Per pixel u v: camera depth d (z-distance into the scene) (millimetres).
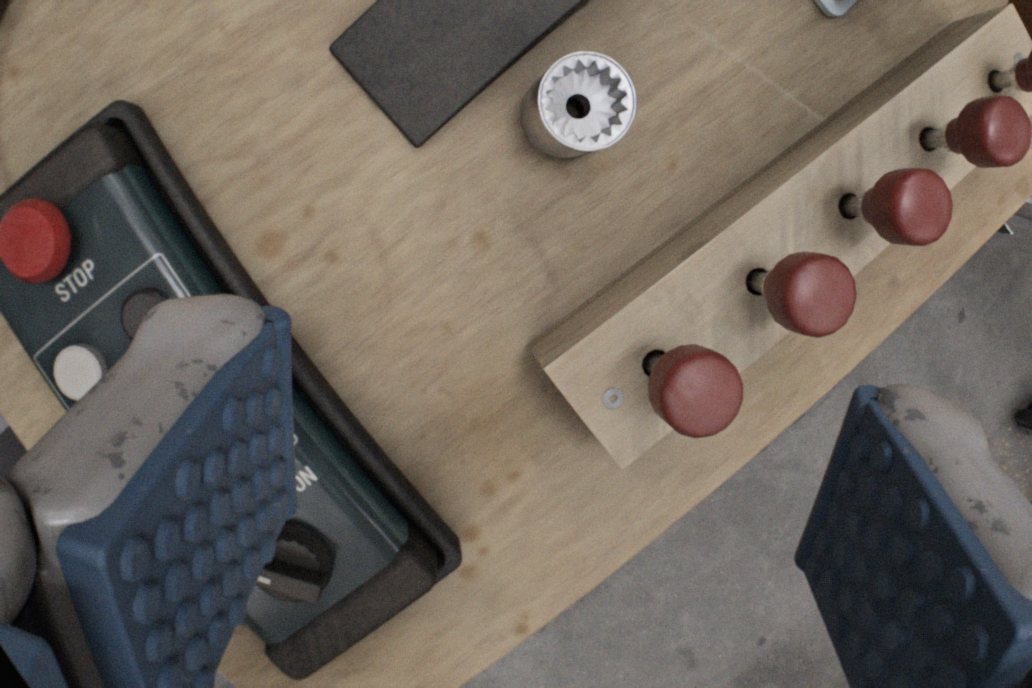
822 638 1268
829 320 209
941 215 223
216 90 226
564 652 1099
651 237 280
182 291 194
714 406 196
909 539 59
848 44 312
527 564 262
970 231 334
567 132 243
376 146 246
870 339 315
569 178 270
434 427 251
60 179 178
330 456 213
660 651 1156
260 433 57
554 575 265
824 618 70
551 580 265
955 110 282
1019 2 339
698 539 1182
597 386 232
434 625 249
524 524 262
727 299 248
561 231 269
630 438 236
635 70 279
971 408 1384
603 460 273
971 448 65
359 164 244
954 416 69
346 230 242
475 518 256
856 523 67
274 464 62
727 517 1201
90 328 182
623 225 277
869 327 314
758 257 252
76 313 180
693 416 194
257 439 56
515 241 263
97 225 183
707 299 245
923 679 52
